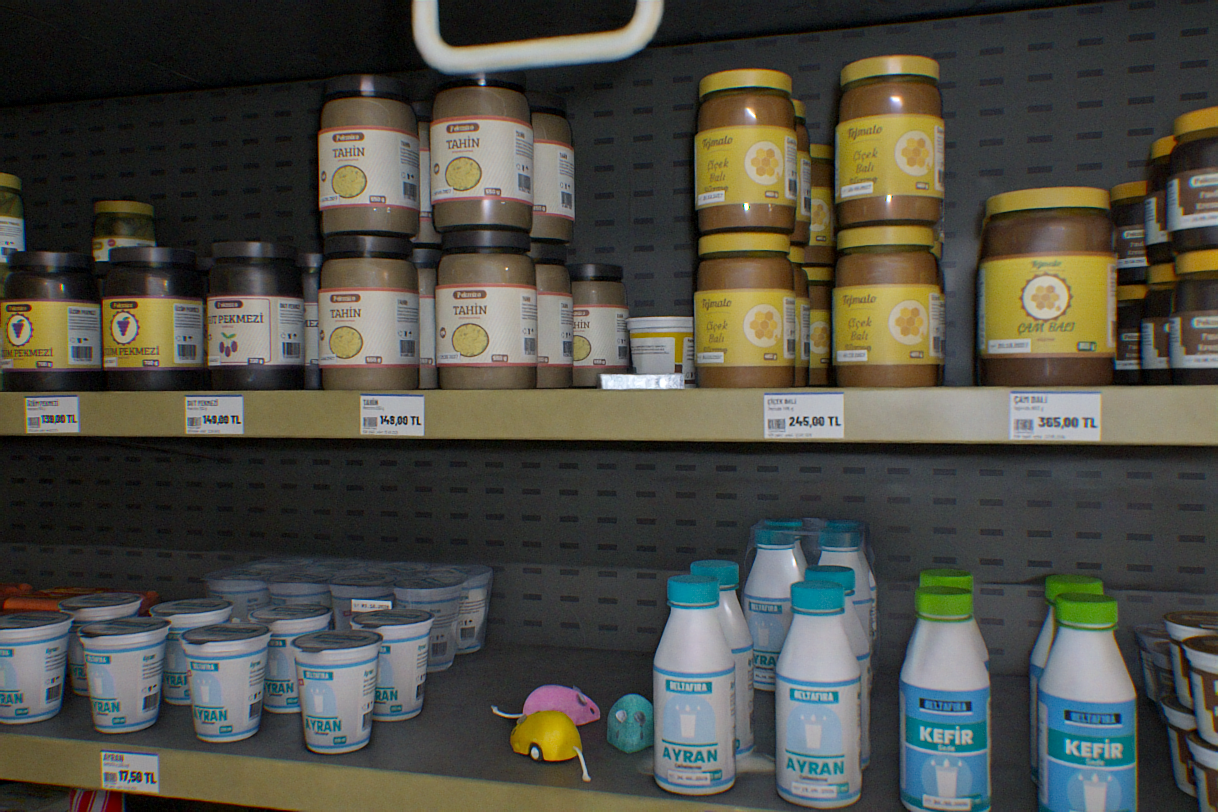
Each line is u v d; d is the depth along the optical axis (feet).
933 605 2.580
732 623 2.959
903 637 3.887
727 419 2.686
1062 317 2.538
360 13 3.732
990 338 2.644
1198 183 2.470
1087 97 3.680
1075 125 3.692
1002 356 2.611
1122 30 3.646
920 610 2.609
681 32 3.961
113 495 4.831
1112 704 2.443
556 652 4.146
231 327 3.170
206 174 4.660
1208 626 2.653
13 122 4.936
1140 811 2.617
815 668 2.626
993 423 2.512
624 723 3.066
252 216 4.601
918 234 2.670
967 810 2.543
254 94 4.585
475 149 2.938
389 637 3.292
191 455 4.555
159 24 3.841
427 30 1.608
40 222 4.908
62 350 3.395
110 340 3.301
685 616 2.748
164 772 3.057
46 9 3.687
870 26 3.873
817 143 3.934
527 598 4.289
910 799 2.596
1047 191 2.554
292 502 4.578
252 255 3.179
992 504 3.792
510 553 4.305
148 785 3.072
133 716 3.252
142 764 3.076
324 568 4.275
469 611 4.109
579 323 3.850
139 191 4.757
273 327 3.192
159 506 4.764
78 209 4.849
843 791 2.629
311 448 4.547
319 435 3.010
